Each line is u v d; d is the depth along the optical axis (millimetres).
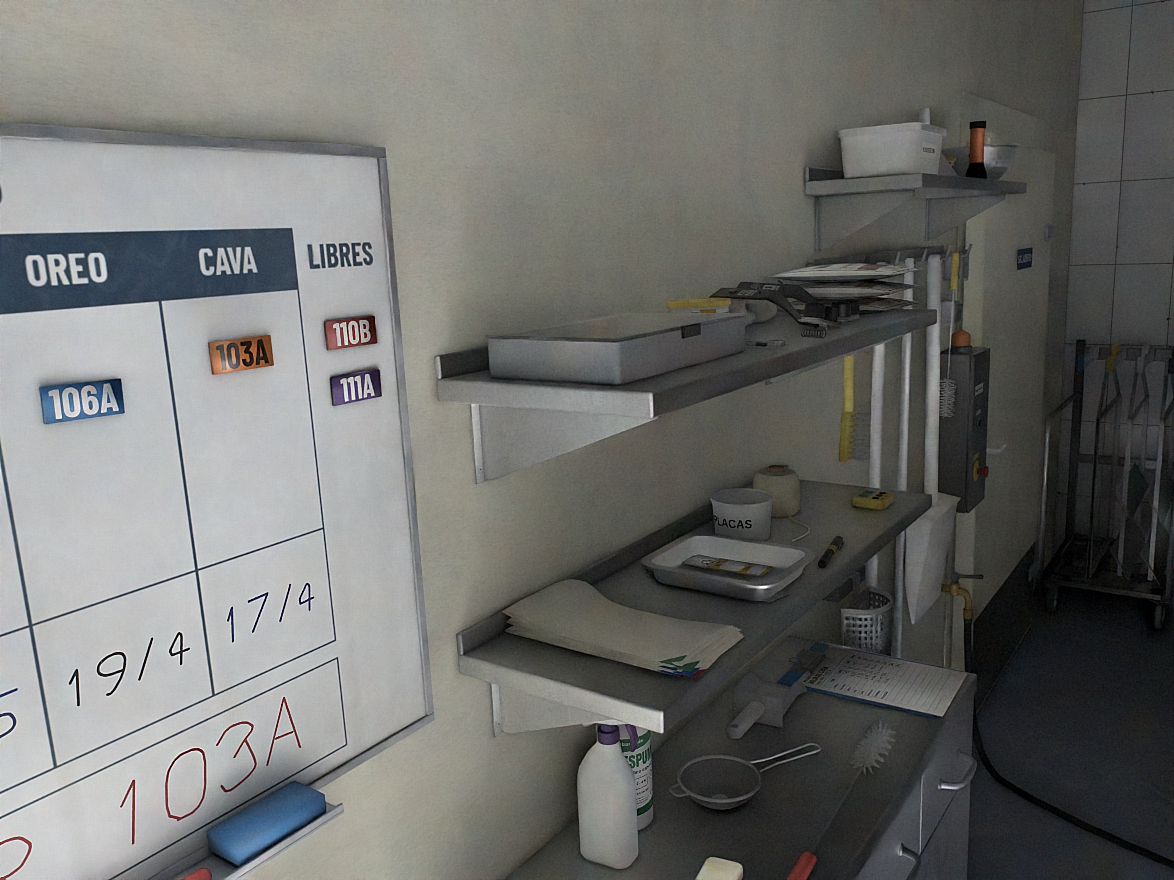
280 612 1053
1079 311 4876
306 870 1135
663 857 1468
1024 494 4014
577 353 1132
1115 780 3180
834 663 2085
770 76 1958
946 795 1898
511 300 1354
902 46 2587
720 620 1391
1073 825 2955
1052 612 4556
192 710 975
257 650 1033
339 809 1066
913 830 1718
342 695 1136
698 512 1834
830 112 2225
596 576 1565
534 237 1384
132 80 889
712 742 1793
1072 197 4797
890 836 1603
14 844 842
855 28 2307
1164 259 4622
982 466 3211
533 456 1269
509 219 1337
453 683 1320
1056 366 4820
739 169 1881
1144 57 4512
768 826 1533
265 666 1043
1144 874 2722
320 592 1096
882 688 1963
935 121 2877
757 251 1975
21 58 811
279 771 1070
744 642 1312
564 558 1509
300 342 1046
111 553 892
